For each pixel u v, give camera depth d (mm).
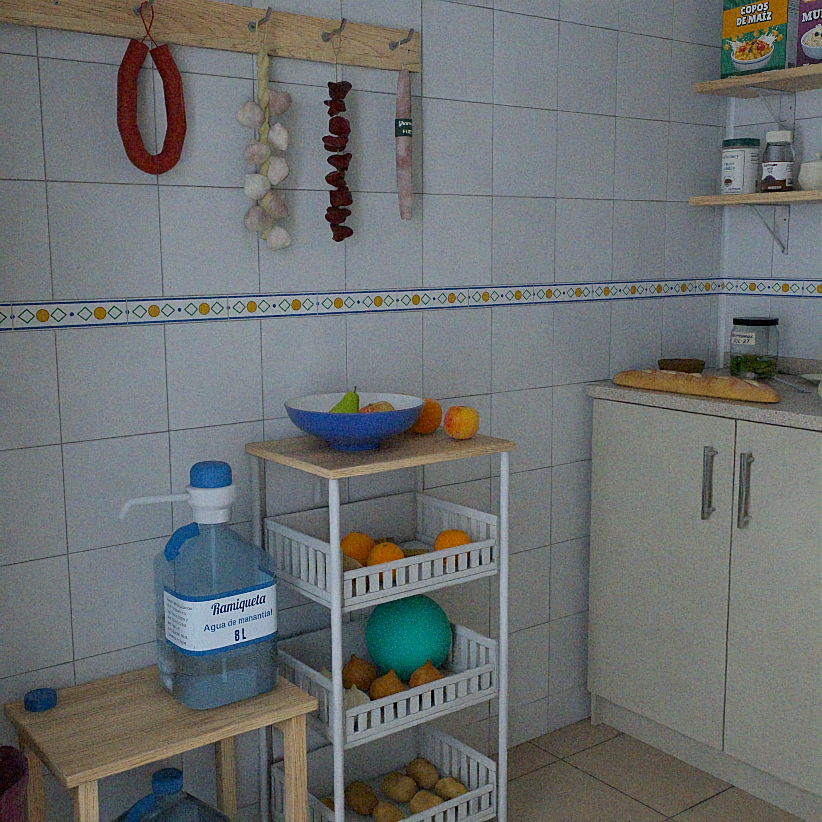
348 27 2055
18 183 1735
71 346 1821
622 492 2544
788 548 2190
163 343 1922
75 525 1864
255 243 2011
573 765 2520
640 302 2698
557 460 2584
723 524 2315
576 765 2520
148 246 1883
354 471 1819
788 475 2172
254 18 1933
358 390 2198
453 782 2188
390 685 2027
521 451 2506
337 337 2150
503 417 2457
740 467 2215
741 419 2262
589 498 2671
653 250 2703
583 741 2641
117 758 1615
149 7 1813
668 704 2495
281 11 1985
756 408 2193
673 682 2475
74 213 1796
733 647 2327
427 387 2308
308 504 2157
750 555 2267
